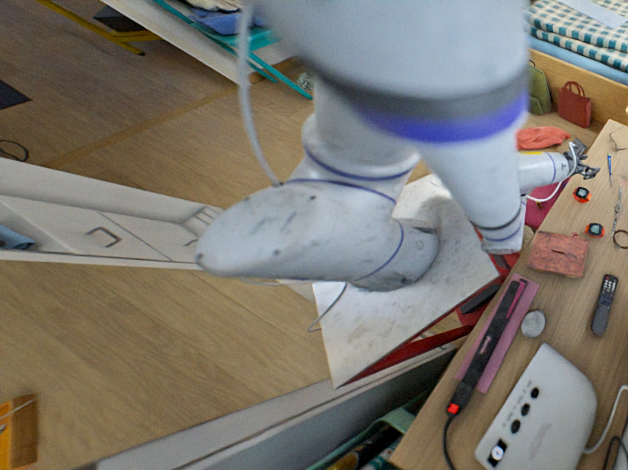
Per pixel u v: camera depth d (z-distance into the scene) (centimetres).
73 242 73.3
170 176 129.8
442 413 45.7
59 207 84.2
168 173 130.5
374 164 37.8
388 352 47.0
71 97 146.9
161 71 166.7
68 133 134.8
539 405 41.2
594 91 170.8
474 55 10.7
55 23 177.1
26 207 77.1
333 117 28.5
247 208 32.6
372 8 7.7
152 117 147.0
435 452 42.9
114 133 138.4
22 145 128.0
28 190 81.2
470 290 54.5
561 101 176.5
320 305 49.4
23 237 64.8
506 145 21.3
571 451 39.1
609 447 45.1
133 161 131.4
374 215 42.1
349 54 8.9
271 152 145.2
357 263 40.3
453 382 48.3
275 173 138.5
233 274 28.9
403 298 52.0
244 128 151.5
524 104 17.9
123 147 134.8
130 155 132.9
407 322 49.8
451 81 11.0
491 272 57.2
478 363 47.4
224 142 144.6
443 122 12.7
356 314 49.4
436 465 42.1
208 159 137.6
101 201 93.4
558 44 155.9
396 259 47.8
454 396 44.7
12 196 79.2
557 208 72.5
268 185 134.3
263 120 156.5
